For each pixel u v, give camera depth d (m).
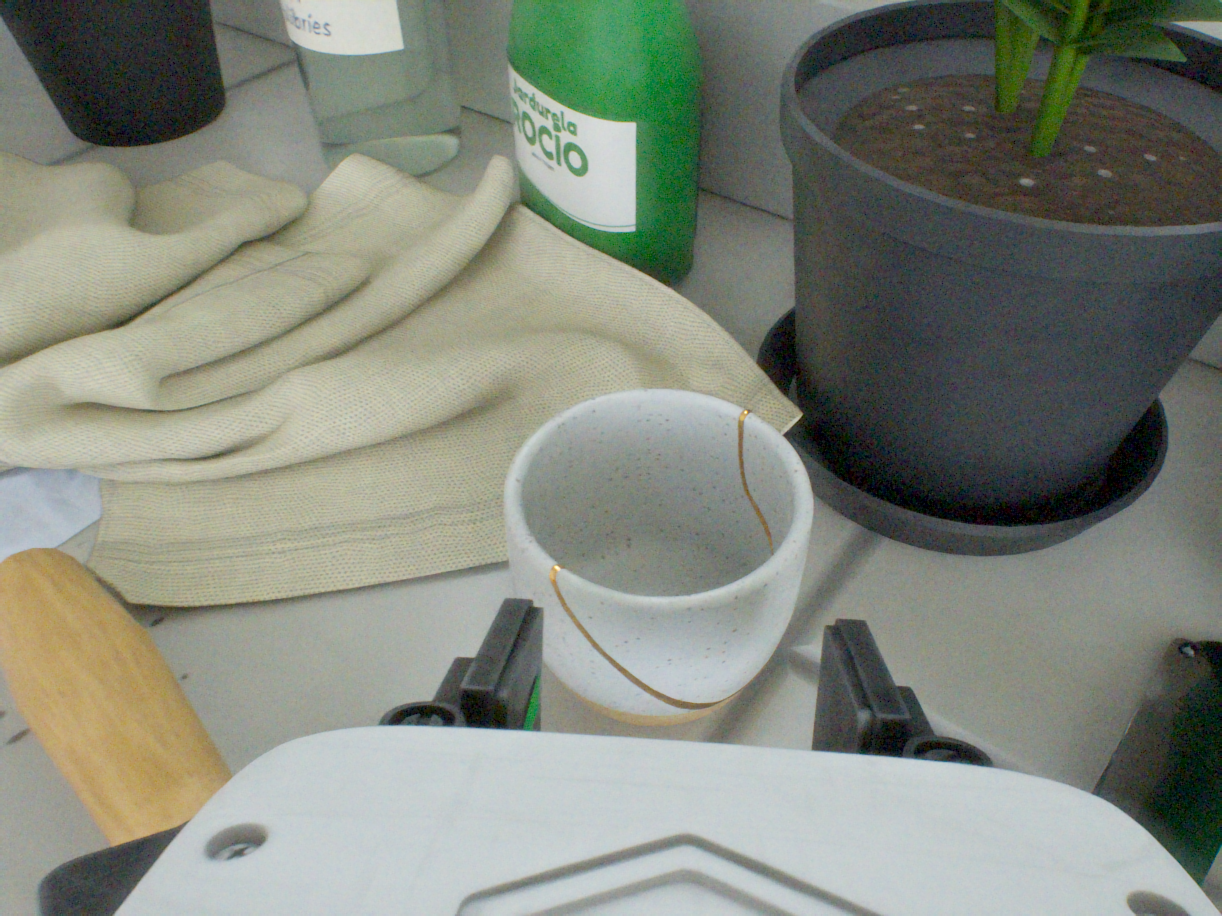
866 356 0.244
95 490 0.293
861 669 0.154
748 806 0.094
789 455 0.220
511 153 0.443
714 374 0.314
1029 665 0.248
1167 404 0.318
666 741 0.106
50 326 0.313
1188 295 0.206
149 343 0.289
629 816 0.091
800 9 0.342
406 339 0.338
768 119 0.376
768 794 0.096
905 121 0.250
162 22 0.418
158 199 0.411
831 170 0.214
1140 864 0.090
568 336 0.316
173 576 0.266
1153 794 0.201
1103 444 0.252
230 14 0.542
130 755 0.190
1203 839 0.193
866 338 0.240
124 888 0.112
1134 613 0.259
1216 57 0.252
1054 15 0.208
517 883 0.082
